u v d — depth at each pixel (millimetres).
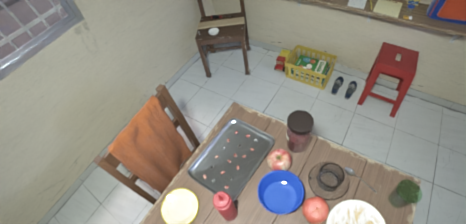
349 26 1721
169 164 1151
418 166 1446
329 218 693
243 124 974
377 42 1675
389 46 1565
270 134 936
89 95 1592
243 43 1947
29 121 1283
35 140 1350
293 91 2023
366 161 808
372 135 1650
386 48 1557
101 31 1493
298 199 727
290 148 861
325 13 1761
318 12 1790
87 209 1621
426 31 1402
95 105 1665
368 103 1826
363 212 691
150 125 952
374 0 1382
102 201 1648
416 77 1674
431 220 1238
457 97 1580
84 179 1778
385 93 1858
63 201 1661
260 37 2362
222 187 828
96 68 1566
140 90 2000
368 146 1604
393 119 1698
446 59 1446
